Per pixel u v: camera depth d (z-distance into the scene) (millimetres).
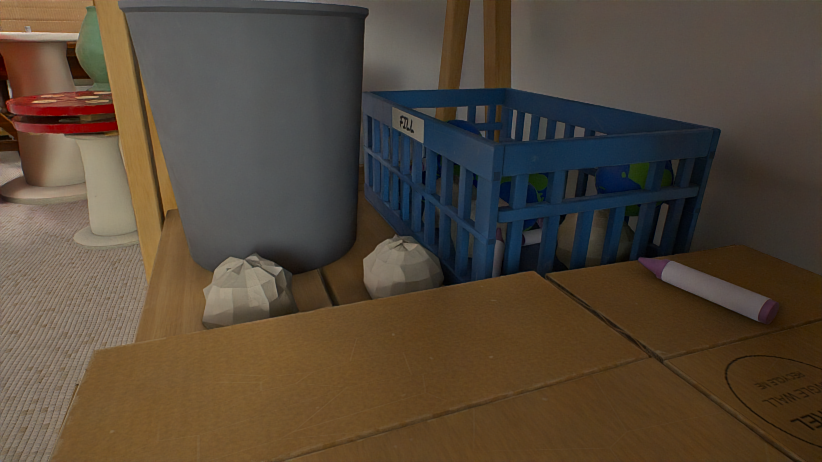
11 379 678
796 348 287
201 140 452
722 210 578
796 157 495
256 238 496
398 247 446
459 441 214
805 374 264
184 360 265
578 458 206
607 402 238
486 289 344
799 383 256
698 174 468
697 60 583
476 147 391
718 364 269
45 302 870
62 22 1626
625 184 467
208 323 387
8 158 1821
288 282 424
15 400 640
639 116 524
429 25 1092
